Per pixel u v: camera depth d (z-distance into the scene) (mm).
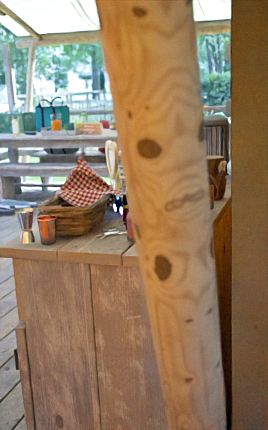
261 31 973
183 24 464
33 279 1310
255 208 1058
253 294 1104
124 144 531
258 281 1094
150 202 549
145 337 1064
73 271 1268
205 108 5958
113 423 1342
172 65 473
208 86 10734
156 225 563
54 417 1398
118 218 1515
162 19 451
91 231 1395
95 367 1317
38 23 6891
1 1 6296
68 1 6246
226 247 1695
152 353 1068
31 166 5520
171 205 546
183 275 595
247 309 1116
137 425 1320
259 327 1118
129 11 448
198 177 544
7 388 2276
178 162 522
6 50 6563
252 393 1161
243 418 1183
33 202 5910
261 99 1003
